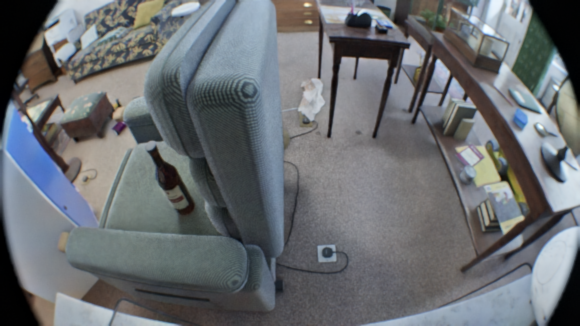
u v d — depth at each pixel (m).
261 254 0.704
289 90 2.045
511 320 0.259
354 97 1.984
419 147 1.663
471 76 0.953
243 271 0.623
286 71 2.228
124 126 1.842
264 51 0.432
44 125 1.488
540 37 1.636
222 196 0.566
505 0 2.259
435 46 1.273
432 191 1.449
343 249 1.264
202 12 0.486
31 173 0.592
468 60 1.021
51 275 0.743
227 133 0.395
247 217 0.612
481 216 1.107
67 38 2.380
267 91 0.432
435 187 1.466
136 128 1.056
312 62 2.325
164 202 0.889
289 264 1.226
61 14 2.236
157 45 2.366
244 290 0.642
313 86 2.040
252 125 0.393
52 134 1.687
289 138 1.699
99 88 2.378
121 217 0.844
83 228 0.656
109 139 1.805
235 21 0.494
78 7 2.378
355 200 1.431
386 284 1.142
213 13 0.466
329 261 1.222
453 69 1.137
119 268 0.586
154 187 0.935
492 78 0.955
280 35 2.749
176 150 0.447
